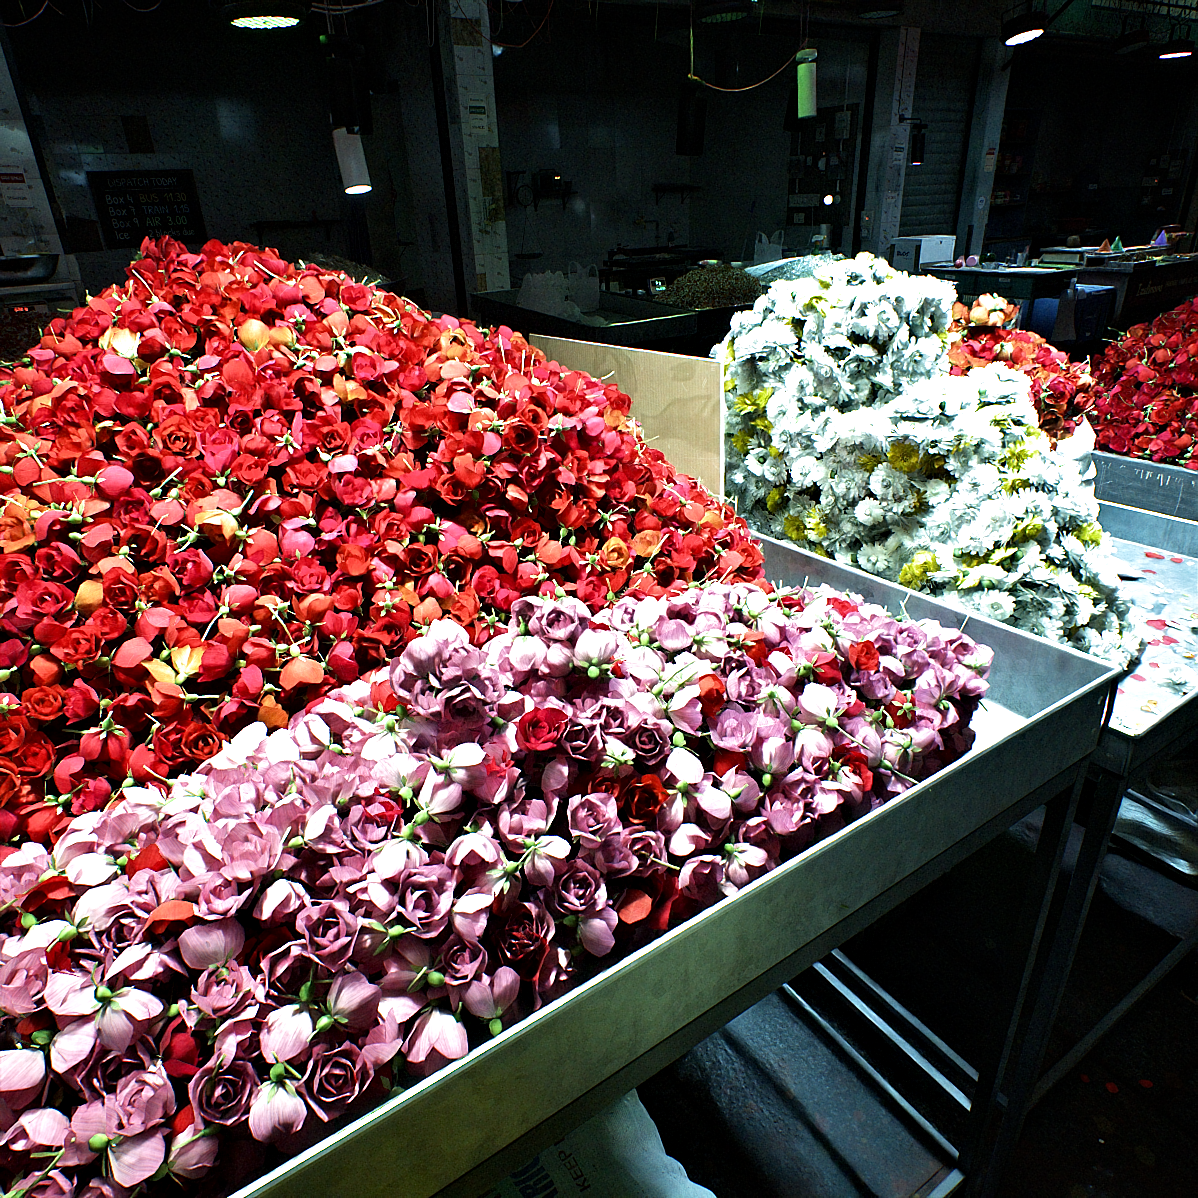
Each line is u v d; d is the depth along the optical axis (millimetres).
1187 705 899
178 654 621
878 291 1069
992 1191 1200
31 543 637
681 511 897
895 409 1033
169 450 712
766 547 1103
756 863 541
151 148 5693
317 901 473
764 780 577
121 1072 406
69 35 5258
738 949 549
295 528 693
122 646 614
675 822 541
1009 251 8996
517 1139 484
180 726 599
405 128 5092
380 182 6028
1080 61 7406
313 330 815
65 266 3747
